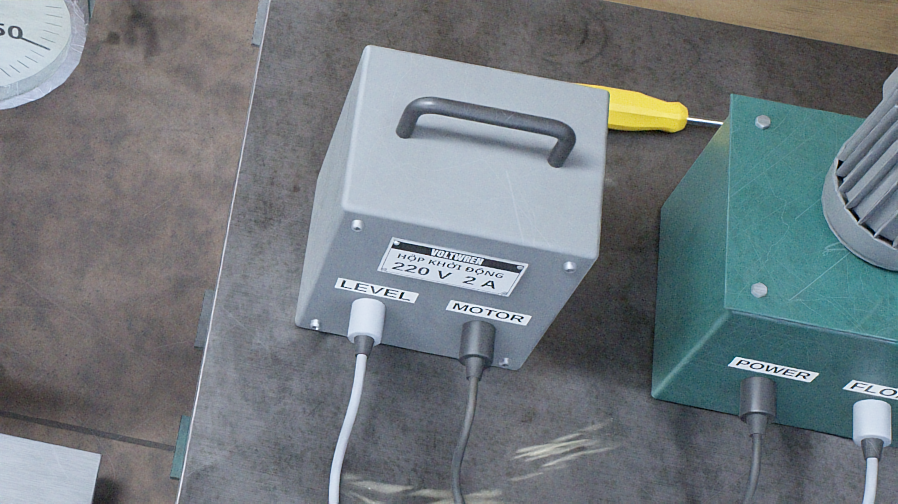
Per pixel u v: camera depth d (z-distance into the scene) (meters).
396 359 1.123
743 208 1.025
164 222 2.108
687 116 1.193
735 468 1.094
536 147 1.009
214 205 2.121
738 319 1.004
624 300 1.146
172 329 2.043
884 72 1.234
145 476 1.959
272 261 1.153
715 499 1.084
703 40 1.243
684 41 1.242
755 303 0.997
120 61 2.213
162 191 2.128
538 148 1.009
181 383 2.012
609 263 1.159
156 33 2.234
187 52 2.222
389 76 1.029
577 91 1.027
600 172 1.003
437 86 1.027
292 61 1.226
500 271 1.011
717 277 1.030
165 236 2.099
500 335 1.081
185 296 2.063
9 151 2.148
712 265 1.044
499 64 1.229
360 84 1.028
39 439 1.976
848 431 1.095
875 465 1.040
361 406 1.107
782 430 1.107
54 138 2.158
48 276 2.071
